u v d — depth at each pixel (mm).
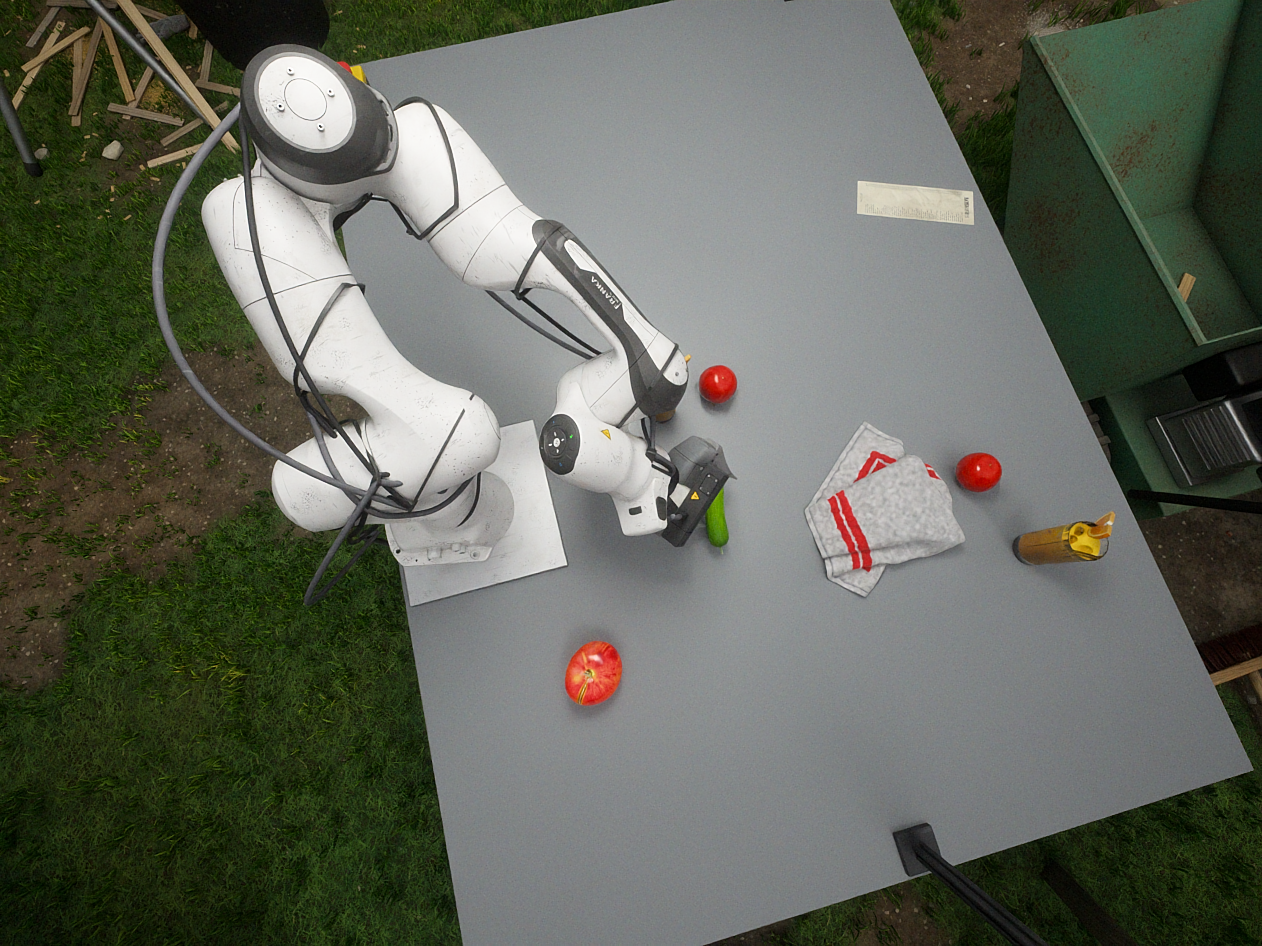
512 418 1011
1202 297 1526
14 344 1855
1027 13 2207
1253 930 1494
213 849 1514
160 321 454
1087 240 1304
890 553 935
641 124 1159
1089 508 980
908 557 938
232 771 1565
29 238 1928
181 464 1765
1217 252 1559
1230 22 1388
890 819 866
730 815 865
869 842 858
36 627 1649
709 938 828
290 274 512
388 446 580
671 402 656
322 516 591
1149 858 1531
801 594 943
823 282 1078
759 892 842
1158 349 1213
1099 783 879
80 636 1644
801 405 1020
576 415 641
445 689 904
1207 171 1536
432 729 891
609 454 649
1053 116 1305
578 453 625
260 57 439
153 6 2184
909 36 2157
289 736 1586
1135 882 1509
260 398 1817
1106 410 1527
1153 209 1574
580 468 634
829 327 1056
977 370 1038
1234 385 1280
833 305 1067
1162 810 1549
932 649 924
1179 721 901
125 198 1985
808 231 1104
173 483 1751
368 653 1639
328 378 545
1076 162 1280
